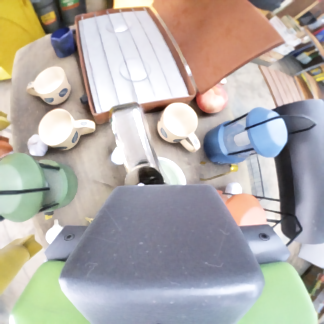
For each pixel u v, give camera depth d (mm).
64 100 342
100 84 327
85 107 370
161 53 340
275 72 490
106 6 653
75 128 316
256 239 52
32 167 190
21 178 171
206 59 268
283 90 504
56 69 273
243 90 1266
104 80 327
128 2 372
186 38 274
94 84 324
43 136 301
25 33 459
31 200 189
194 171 446
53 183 295
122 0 367
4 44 352
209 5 146
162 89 356
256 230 56
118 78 333
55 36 244
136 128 82
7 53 459
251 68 1256
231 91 1244
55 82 325
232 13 128
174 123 412
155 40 330
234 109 1270
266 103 1336
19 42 486
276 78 490
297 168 505
